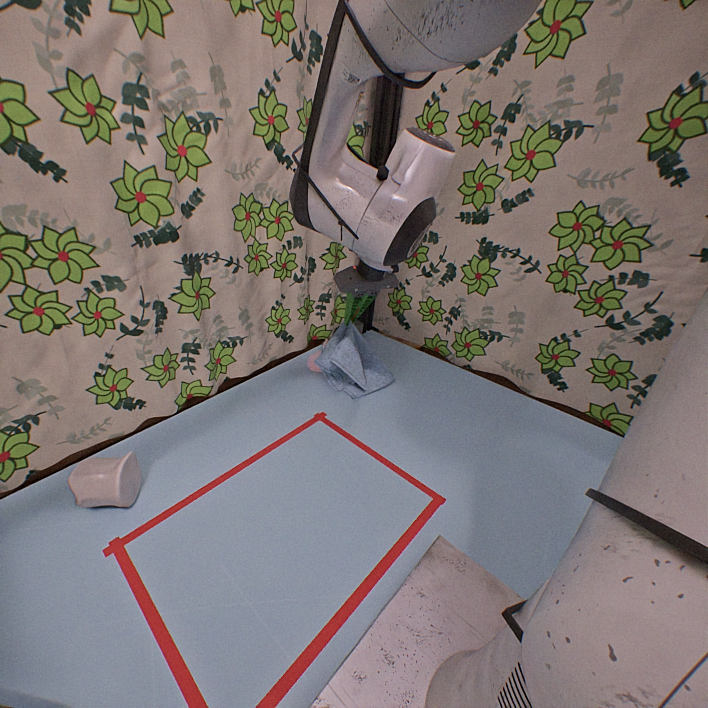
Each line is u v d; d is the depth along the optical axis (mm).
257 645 380
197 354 677
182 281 589
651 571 77
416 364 856
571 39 509
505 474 579
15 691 345
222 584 431
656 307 568
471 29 219
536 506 529
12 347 473
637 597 76
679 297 542
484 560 460
